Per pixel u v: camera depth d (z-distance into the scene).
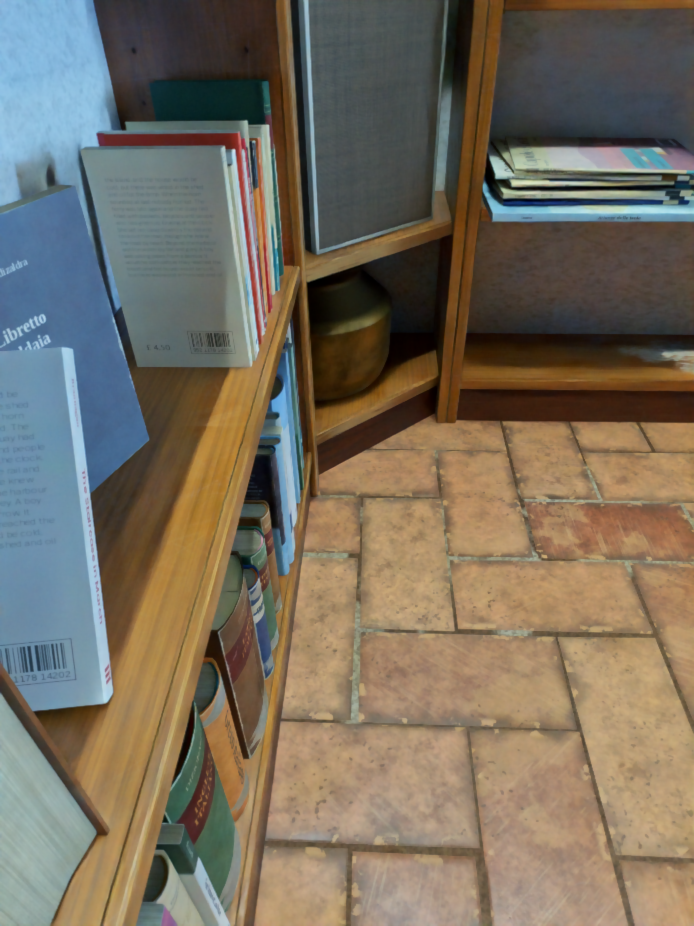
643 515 1.018
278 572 0.796
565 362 1.213
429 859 0.631
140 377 0.589
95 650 0.317
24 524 0.307
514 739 0.728
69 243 0.392
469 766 0.704
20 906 0.228
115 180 0.495
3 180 0.488
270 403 0.720
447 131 1.074
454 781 0.691
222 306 0.561
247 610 0.540
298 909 0.598
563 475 1.100
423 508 1.038
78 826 0.261
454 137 0.996
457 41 0.973
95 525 0.433
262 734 0.631
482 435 1.196
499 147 1.019
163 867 0.364
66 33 0.583
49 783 0.236
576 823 0.655
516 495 1.060
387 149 0.878
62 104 0.578
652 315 1.274
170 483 0.468
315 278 0.871
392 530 0.999
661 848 0.635
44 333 0.389
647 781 0.688
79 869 0.267
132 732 0.315
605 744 0.721
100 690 0.319
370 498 1.059
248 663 0.553
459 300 1.063
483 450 1.161
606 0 0.799
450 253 1.030
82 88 0.616
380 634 0.844
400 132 0.878
